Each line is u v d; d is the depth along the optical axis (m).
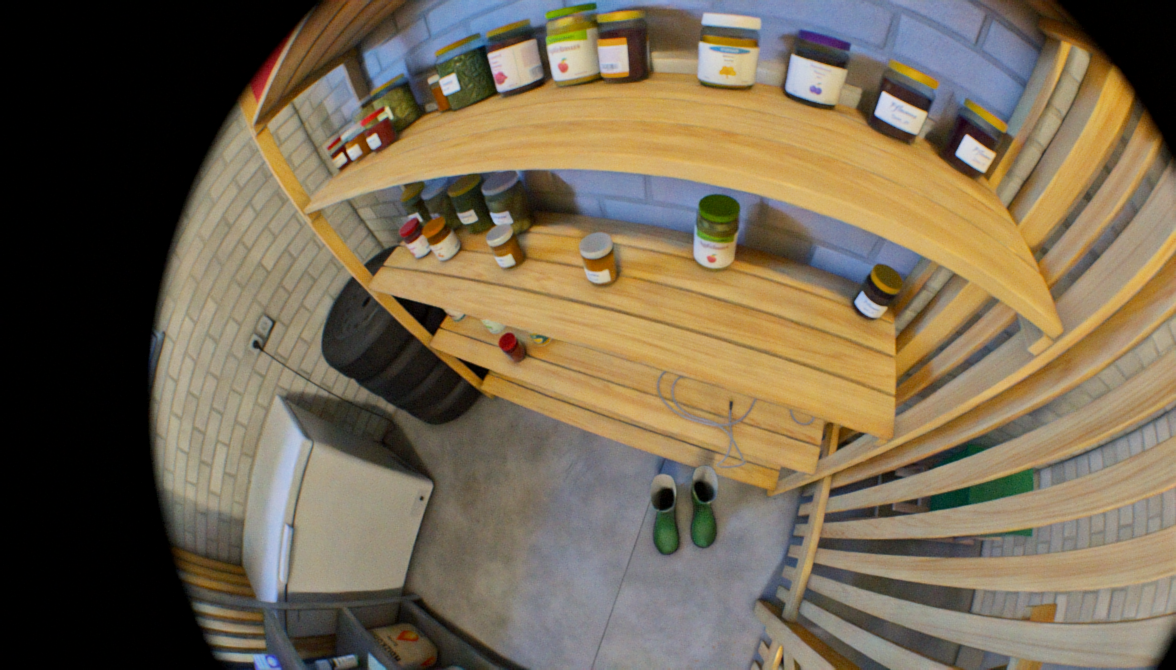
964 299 0.484
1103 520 0.478
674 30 0.279
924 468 1.178
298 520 0.496
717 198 0.519
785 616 0.906
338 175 0.343
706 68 0.271
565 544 1.259
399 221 0.858
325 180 0.550
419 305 0.954
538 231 0.683
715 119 0.247
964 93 0.206
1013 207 0.299
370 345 0.793
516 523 1.280
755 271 0.632
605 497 1.348
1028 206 0.261
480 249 0.665
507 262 0.600
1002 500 0.322
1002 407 0.374
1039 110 0.124
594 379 0.947
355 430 1.167
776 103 0.285
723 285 0.614
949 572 0.378
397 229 0.914
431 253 0.673
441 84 0.278
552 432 1.453
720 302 0.597
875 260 0.578
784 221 0.582
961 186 0.245
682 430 0.893
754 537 1.295
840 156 0.228
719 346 0.559
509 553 1.224
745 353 0.554
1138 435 0.371
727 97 0.284
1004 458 0.344
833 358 0.557
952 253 0.185
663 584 1.212
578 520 1.303
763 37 0.264
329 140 0.397
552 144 0.226
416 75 0.307
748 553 1.269
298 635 0.335
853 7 0.170
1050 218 0.240
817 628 1.129
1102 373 0.404
